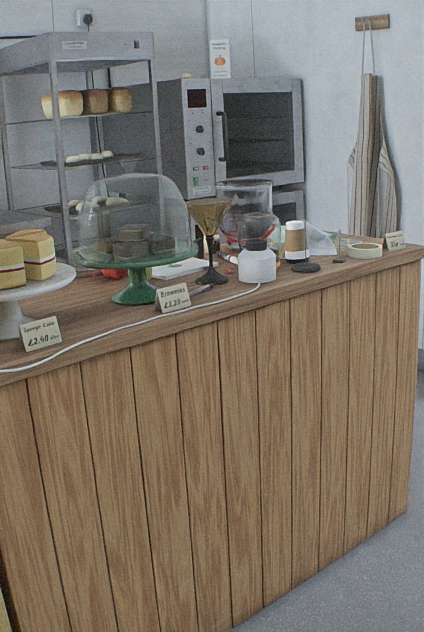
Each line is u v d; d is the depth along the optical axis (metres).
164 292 1.415
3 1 3.125
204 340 1.458
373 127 3.219
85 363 1.276
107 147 3.602
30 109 3.368
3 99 3.186
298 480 1.776
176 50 3.859
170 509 1.497
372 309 1.830
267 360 1.599
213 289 1.570
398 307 1.917
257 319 1.549
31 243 1.247
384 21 3.004
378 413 1.957
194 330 1.434
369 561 1.974
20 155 3.392
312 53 3.410
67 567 1.343
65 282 1.267
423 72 2.946
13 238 1.276
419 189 3.137
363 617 1.742
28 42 2.821
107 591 1.426
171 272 1.707
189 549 1.564
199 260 1.822
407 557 1.975
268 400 1.631
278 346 1.614
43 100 2.997
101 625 1.435
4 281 1.213
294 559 1.845
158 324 1.357
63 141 3.532
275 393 1.642
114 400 1.337
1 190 3.368
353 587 1.866
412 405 2.076
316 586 1.884
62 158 2.845
